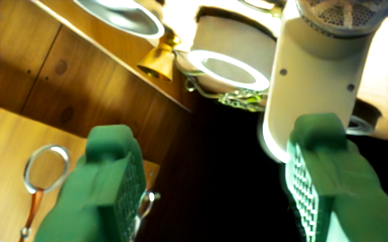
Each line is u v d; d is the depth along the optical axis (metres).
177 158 0.914
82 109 0.605
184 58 0.666
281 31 0.276
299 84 0.264
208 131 1.013
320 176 0.107
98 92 0.624
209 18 0.439
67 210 0.105
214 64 0.510
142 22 0.507
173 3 0.450
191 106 0.840
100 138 0.126
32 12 0.481
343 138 0.118
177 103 0.808
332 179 0.106
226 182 1.235
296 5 0.244
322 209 0.101
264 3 0.364
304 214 0.115
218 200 1.221
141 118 0.743
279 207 1.989
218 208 1.242
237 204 1.395
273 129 0.259
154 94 0.757
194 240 1.149
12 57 0.476
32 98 0.520
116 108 0.673
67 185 0.116
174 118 0.847
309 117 0.124
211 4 0.413
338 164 0.113
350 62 0.263
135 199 0.128
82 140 0.598
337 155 0.118
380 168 1.297
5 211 0.511
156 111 0.779
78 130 0.611
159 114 0.791
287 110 0.261
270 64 0.442
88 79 0.598
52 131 0.542
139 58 0.643
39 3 0.458
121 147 0.124
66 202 0.110
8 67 0.476
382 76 0.414
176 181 0.943
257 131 1.348
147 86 0.730
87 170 0.123
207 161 1.064
